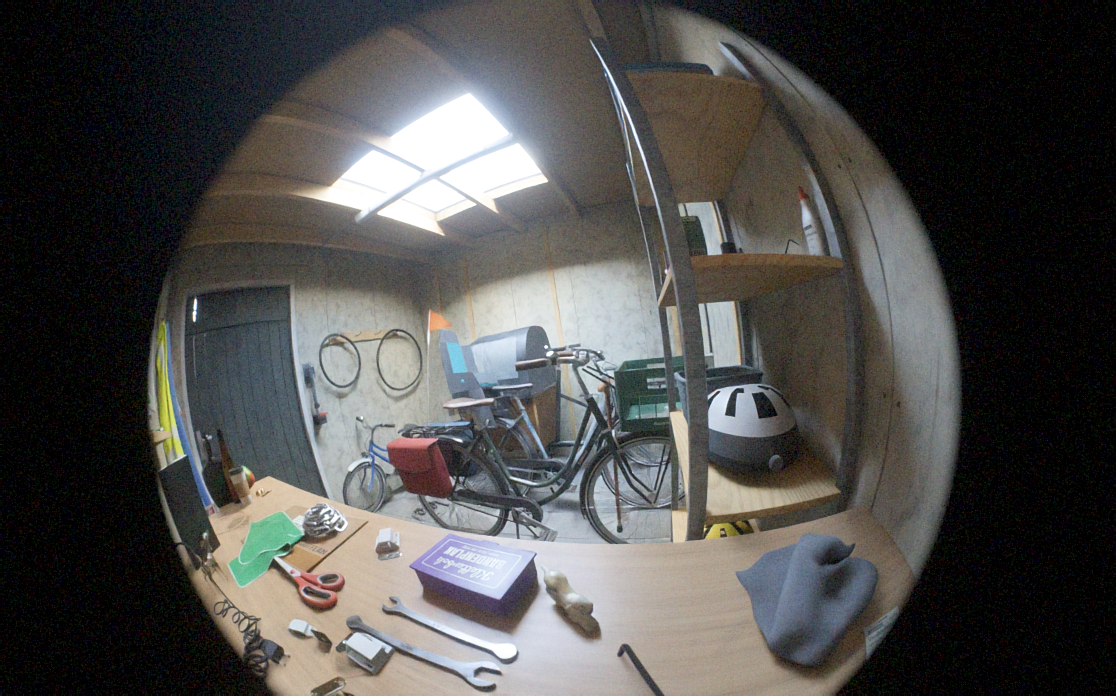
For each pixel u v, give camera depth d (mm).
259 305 1430
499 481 1600
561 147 1514
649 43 507
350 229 1882
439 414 3549
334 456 2108
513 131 1153
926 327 104
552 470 2069
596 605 262
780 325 570
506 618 256
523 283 2930
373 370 2644
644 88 284
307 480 1833
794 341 507
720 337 1227
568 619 248
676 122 376
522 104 1026
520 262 2893
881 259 164
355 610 245
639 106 275
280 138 497
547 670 186
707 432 351
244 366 1334
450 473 1673
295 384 1823
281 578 261
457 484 1773
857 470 279
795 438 402
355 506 2231
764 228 518
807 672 87
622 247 2585
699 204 1041
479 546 341
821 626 104
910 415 153
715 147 444
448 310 3236
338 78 368
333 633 196
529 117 1154
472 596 266
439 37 394
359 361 2391
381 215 1696
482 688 165
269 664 89
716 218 832
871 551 162
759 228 546
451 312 3229
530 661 198
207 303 904
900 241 109
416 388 3241
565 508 2127
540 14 355
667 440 1311
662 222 317
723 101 272
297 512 482
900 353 169
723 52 201
